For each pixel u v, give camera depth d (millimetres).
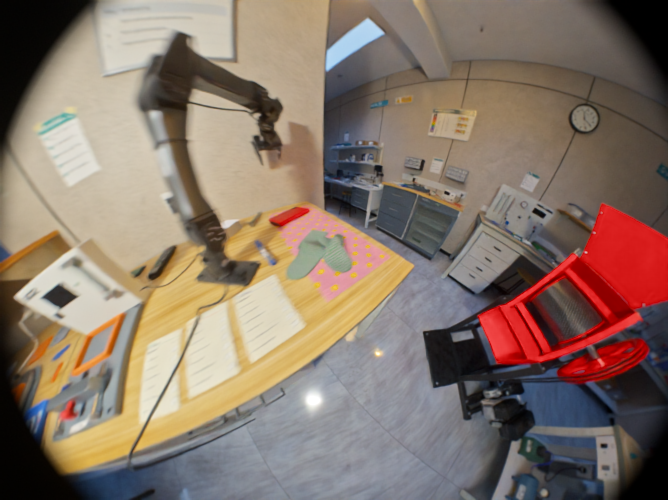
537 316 324
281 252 310
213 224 165
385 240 2022
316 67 238
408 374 666
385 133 1646
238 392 86
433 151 1302
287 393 529
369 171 2315
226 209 409
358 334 829
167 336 93
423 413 442
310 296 222
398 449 283
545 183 452
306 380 617
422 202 1395
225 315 162
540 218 537
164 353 72
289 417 414
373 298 229
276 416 400
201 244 154
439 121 1003
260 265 268
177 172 82
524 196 608
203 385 72
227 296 192
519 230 754
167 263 216
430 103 926
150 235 195
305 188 628
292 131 400
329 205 3184
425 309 1098
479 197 1137
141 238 166
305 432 359
